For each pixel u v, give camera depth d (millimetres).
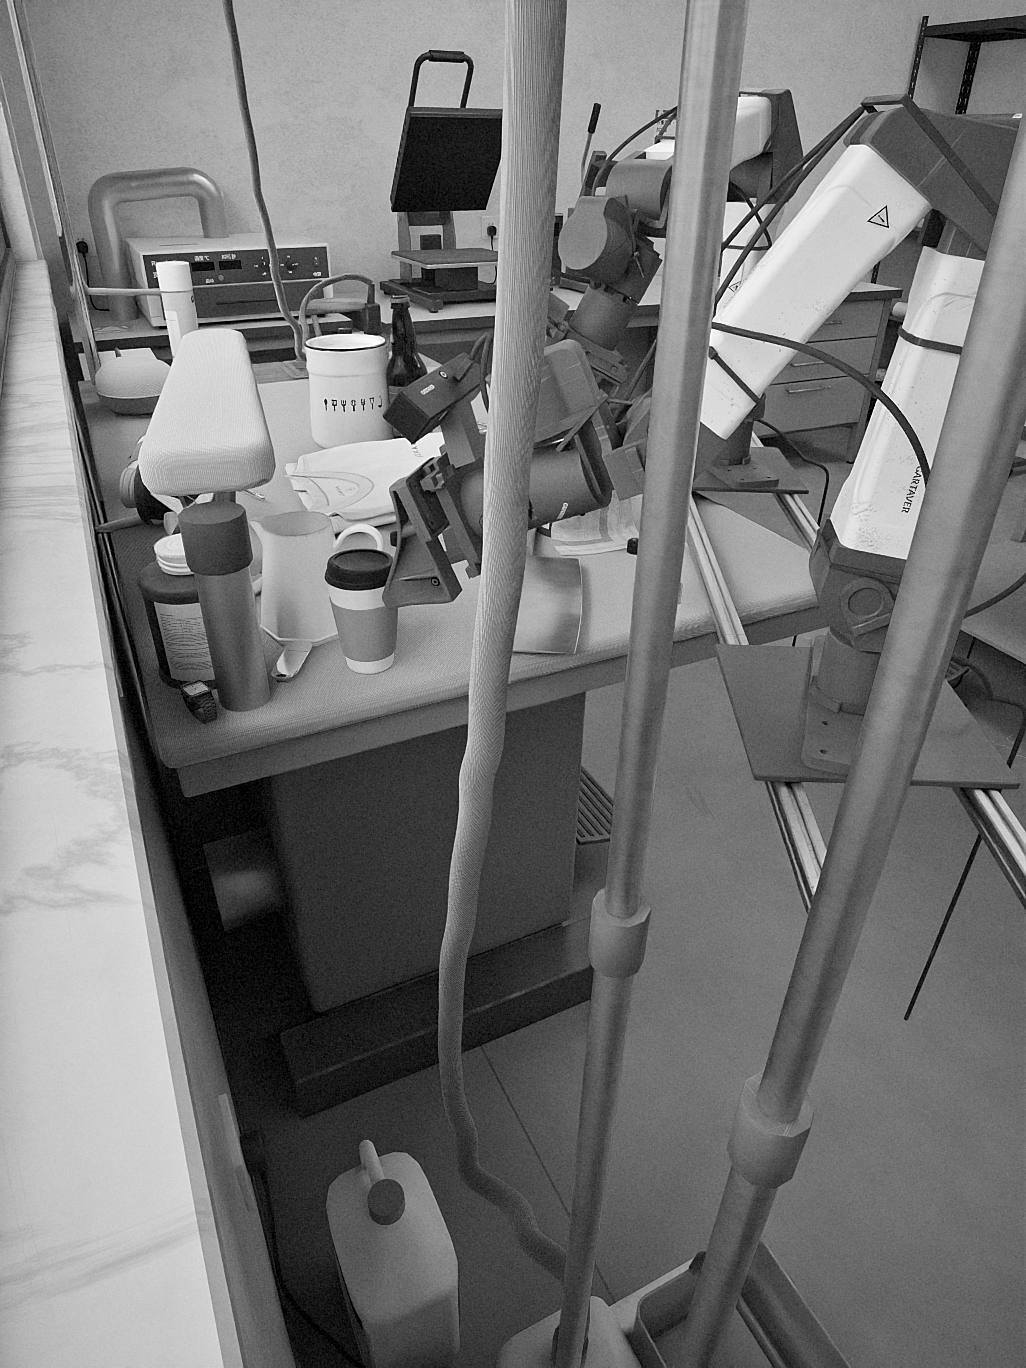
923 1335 1084
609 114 3570
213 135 3002
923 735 240
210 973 1571
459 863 641
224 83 2941
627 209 823
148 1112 255
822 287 533
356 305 1895
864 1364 1058
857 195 499
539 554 1033
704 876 1793
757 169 1004
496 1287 1135
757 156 1001
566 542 1054
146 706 2318
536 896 1476
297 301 2833
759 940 1648
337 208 3294
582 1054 1437
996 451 195
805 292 536
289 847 1187
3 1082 263
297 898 1239
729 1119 1339
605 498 646
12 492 714
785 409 3808
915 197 492
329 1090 1325
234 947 1623
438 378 635
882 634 629
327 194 3255
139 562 1007
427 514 649
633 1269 1155
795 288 536
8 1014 284
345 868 1250
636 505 1177
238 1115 1273
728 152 259
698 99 249
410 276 3347
